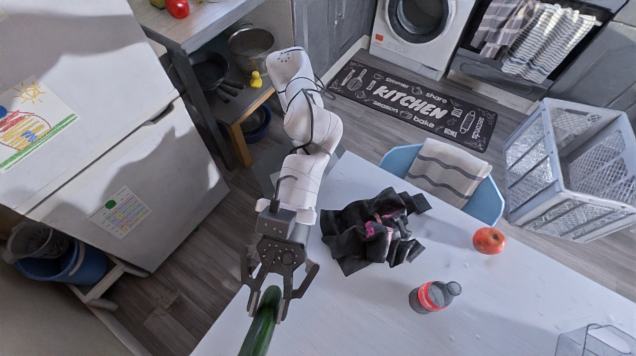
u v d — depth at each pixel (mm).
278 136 1906
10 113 647
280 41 1587
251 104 1447
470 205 899
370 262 740
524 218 1514
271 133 1919
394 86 2154
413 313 682
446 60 2010
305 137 484
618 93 1616
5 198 722
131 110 889
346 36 2006
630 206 1210
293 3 1357
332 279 722
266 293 480
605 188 1483
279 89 758
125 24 759
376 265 741
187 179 1266
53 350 848
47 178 781
